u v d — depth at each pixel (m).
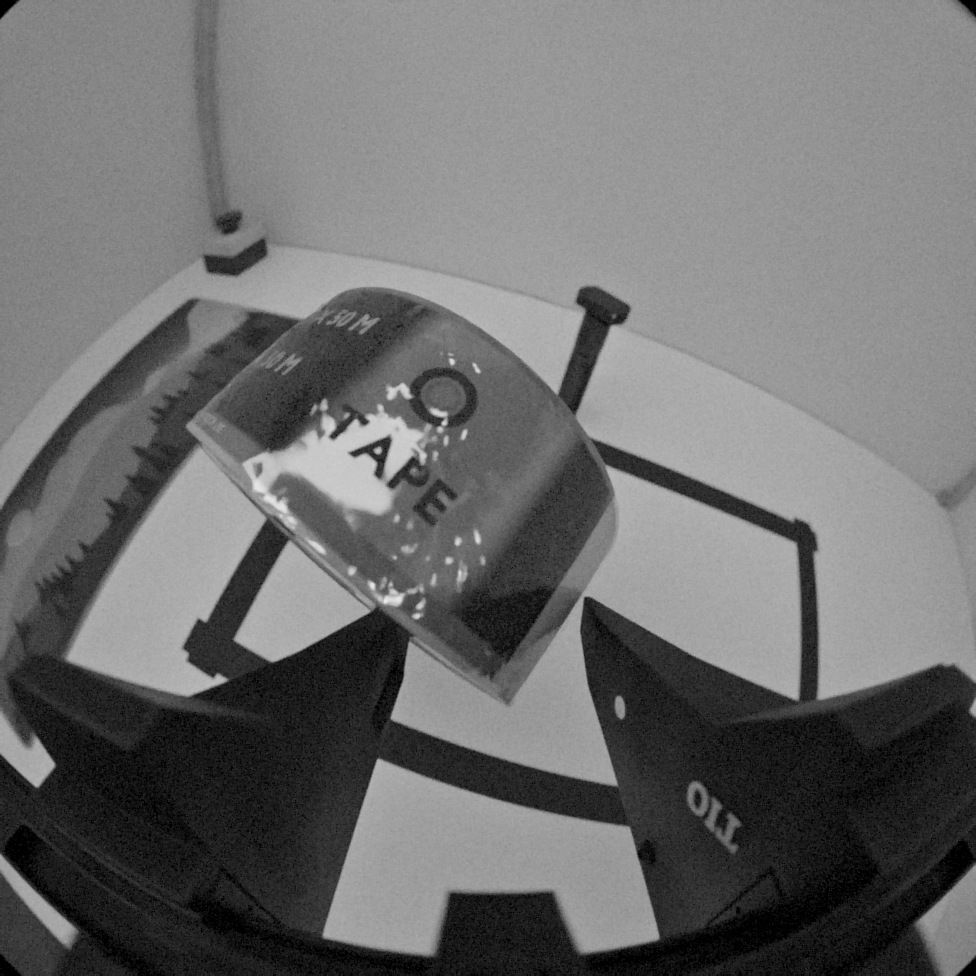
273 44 0.260
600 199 0.365
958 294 0.229
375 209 0.444
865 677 0.255
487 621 0.072
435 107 0.324
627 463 0.352
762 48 0.169
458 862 0.173
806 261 0.320
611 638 0.078
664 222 0.360
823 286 0.330
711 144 0.275
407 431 0.069
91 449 0.282
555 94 0.286
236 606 0.239
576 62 0.252
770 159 0.259
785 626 0.280
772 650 0.267
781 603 0.292
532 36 0.238
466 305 0.455
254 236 0.449
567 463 0.082
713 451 0.378
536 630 0.084
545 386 0.080
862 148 0.194
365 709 0.070
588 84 0.268
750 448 0.391
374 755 0.073
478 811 0.193
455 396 0.073
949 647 0.274
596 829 0.191
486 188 0.392
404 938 0.138
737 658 0.262
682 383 0.431
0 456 0.253
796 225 0.297
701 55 0.203
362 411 0.069
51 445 0.274
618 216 0.373
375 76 0.300
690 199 0.329
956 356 0.278
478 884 0.166
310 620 0.244
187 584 0.240
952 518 0.400
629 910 0.157
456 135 0.348
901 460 0.425
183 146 0.343
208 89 0.299
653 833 0.053
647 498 0.334
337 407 0.068
